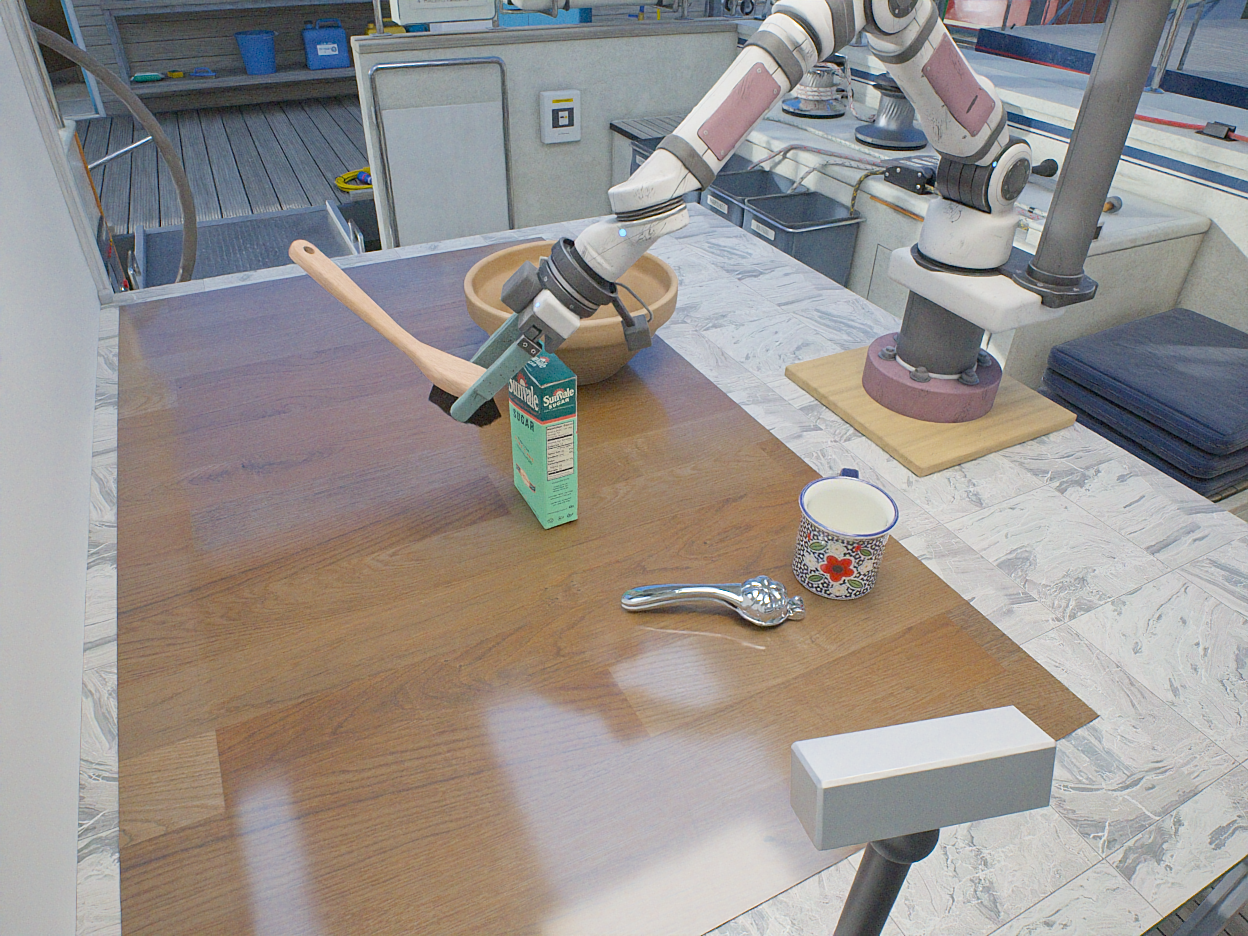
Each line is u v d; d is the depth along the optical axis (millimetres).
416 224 3065
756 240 1578
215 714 665
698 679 704
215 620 750
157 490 908
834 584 773
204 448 976
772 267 1468
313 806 600
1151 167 1932
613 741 652
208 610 760
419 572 807
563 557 829
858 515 814
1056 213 868
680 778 625
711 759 639
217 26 5846
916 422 1020
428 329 1242
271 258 3635
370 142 2891
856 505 810
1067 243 872
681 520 879
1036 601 788
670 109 3307
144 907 536
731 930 535
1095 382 1639
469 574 806
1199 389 1567
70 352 994
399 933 528
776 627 755
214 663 709
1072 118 2071
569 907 544
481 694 687
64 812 565
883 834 277
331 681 696
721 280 1416
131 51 5697
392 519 873
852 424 1036
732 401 1082
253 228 3949
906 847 295
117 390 1088
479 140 2982
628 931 532
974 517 893
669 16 7263
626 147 3168
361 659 716
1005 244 926
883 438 990
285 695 683
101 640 730
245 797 605
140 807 596
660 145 674
